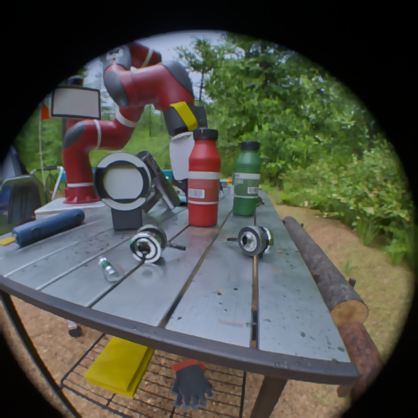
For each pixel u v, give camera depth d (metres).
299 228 2.355
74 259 0.255
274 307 0.176
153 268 0.239
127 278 0.215
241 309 0.172
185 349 0.133
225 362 0.128
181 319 0.158
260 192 1.247
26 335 0.376
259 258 0.277
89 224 0.429
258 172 0.510
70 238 0.333
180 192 1.090
